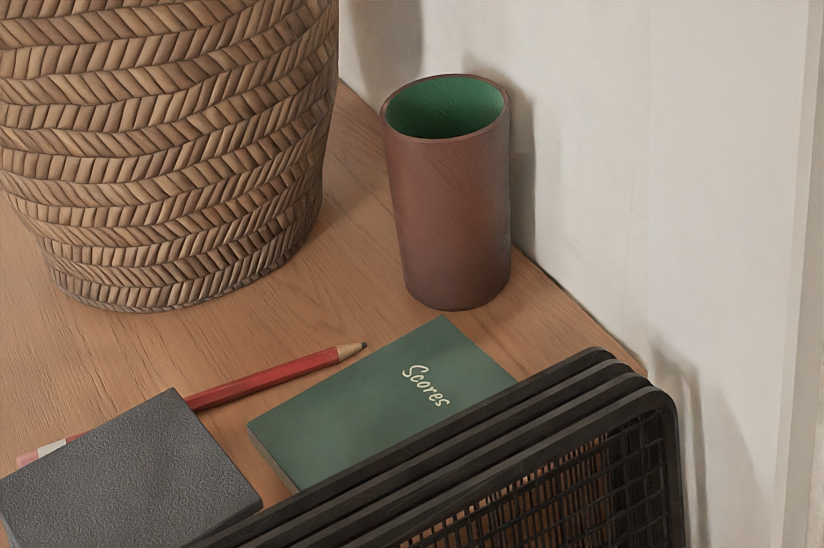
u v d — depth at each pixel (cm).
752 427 48.4
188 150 58.1
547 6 57.2
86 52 54.4
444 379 56.7
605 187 57.0
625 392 49.1
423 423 54.4
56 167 58.1
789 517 49.0
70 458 51.9
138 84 55.6
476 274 61.3
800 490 48.7
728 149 44.8
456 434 48.8
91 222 60.1
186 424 53.0
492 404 49.4
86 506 49.5
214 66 56.6
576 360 51.1
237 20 56.3
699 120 45.9
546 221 63.4
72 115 56.2
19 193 60.0
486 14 63.0
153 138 57.2
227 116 58.4
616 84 53.7
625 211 56.0
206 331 62.9
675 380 52.7
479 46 64.8
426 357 58.1
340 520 45.5
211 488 49.7
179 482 50.2
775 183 42.9
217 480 50.1
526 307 62.3
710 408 50.8
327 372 59.4
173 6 54.1
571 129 58.4
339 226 69.8
